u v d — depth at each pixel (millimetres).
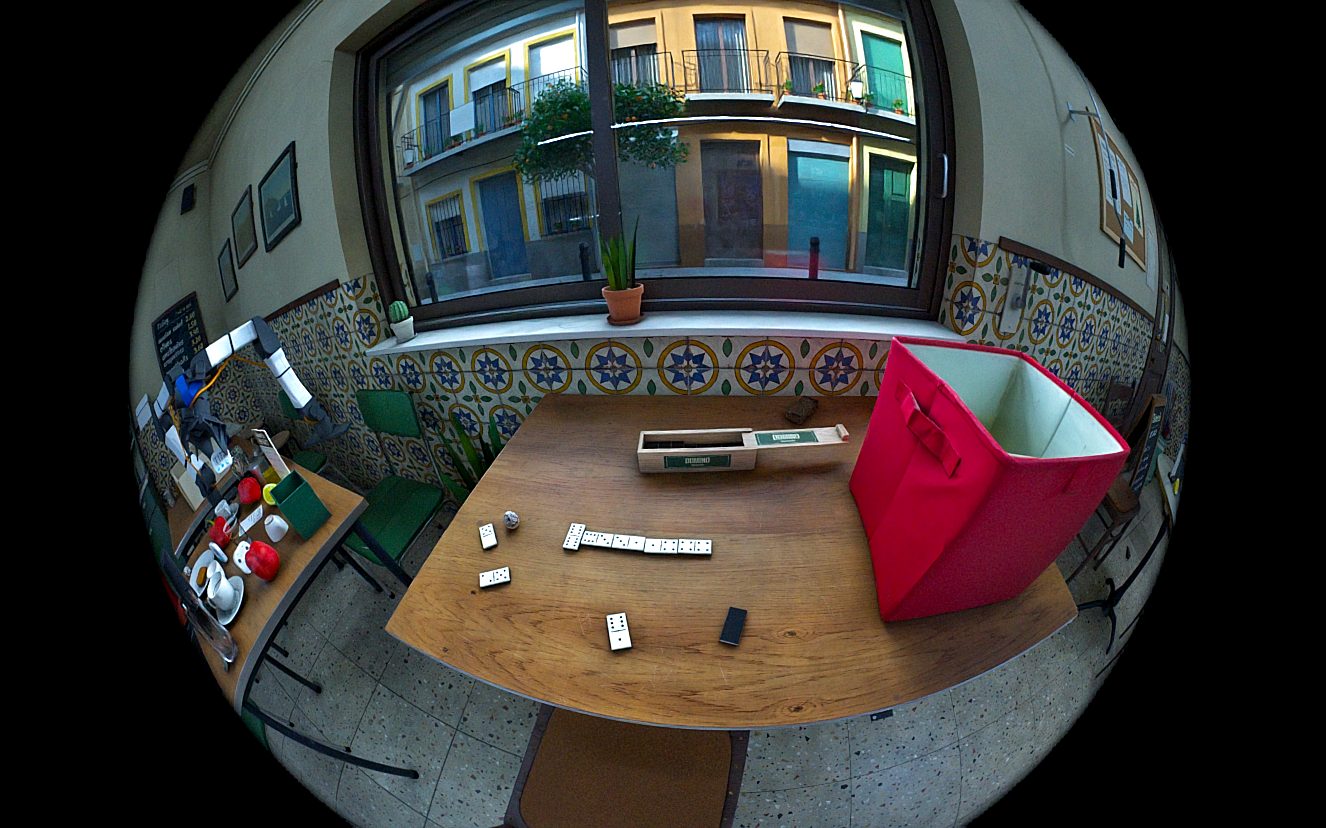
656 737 364
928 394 284
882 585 317
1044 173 356
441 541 449
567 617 352
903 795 250
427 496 922
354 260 816
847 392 812
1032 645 160
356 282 843
